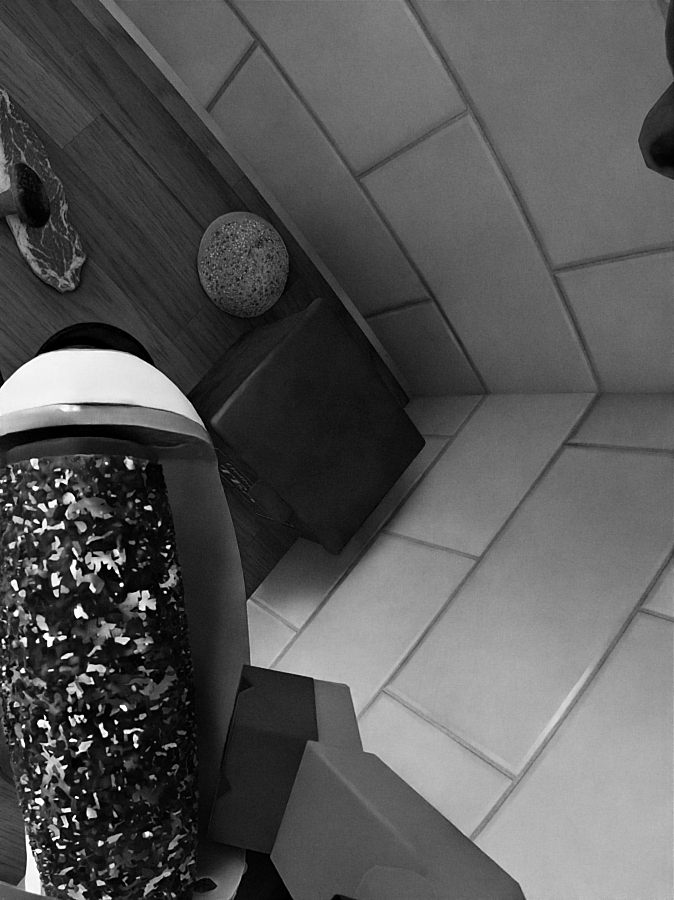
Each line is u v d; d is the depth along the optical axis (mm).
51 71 283
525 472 326
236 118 319
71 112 297
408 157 267
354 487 346
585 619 242
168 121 323
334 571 406
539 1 159
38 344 338
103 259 337
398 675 304
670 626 211
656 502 247
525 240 265
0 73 272
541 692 238
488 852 212
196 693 76
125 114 311
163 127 323
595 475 285
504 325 331
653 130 132
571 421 322
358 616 358
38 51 276
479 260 299
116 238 336
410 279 354
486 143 230
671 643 206
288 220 379
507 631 270
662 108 131
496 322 334
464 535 332
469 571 312
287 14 229
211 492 74
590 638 235
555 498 297
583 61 169
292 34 238
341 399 322
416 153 262
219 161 346
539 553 283
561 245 252
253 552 458
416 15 194
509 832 211
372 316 421
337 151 295
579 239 242
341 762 52
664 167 134
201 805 74
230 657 80
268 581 464
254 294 359
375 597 357
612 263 240
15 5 260
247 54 266
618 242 228
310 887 54
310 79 259
